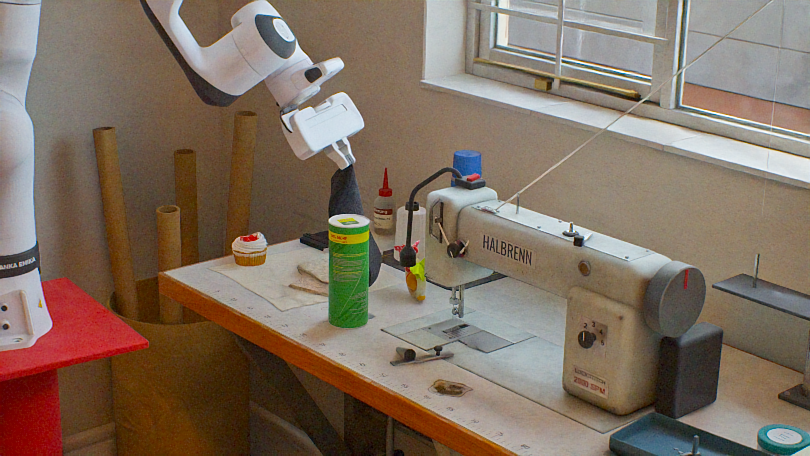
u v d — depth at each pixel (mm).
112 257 2979
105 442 3239
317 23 2885
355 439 2785
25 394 2123
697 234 2224
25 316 2089
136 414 2941
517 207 2091
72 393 3159
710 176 2181
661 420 1903
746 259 2159
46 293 2300
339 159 2341
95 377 3191
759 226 2127
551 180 2452
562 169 2426
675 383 1907
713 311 2229
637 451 1807
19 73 2049
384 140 2790
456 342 2192
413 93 2693
